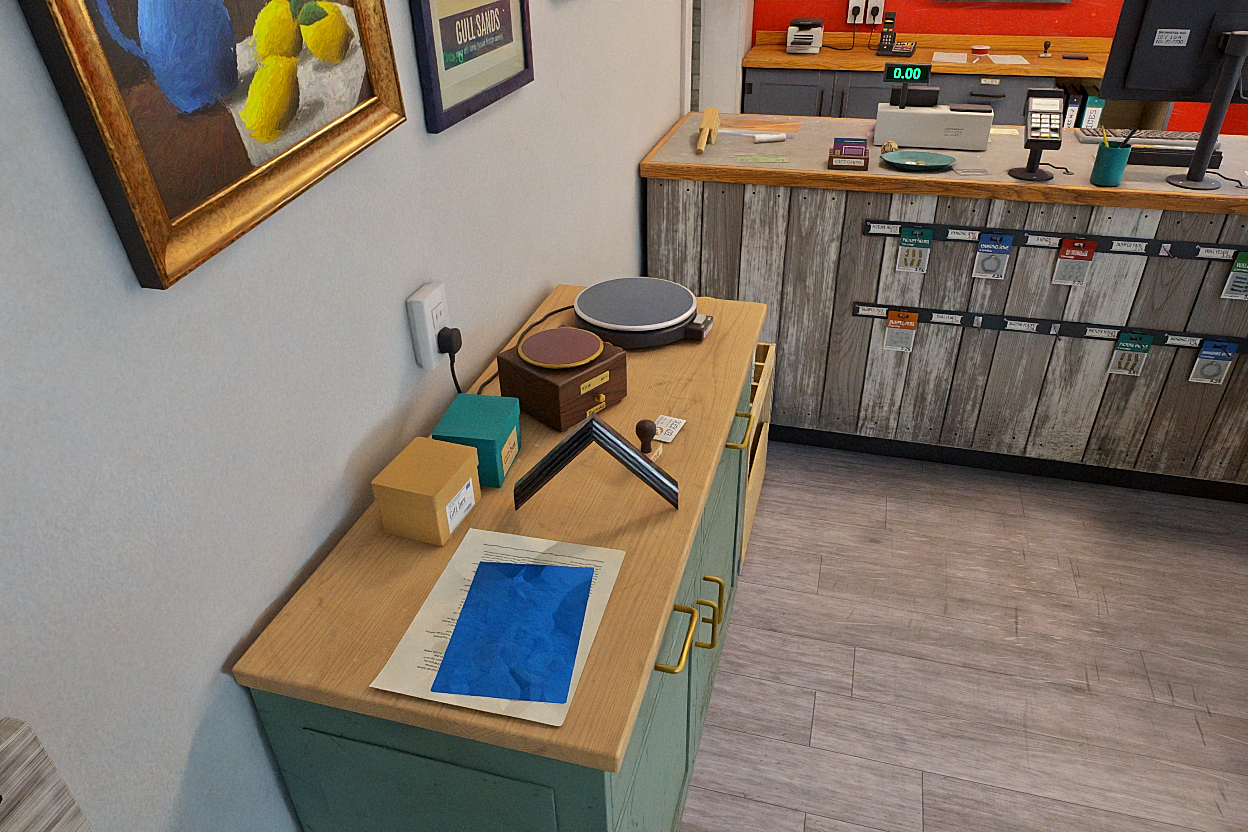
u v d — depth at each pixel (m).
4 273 0.660
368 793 1.034
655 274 2.585
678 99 2.804
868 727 1.887
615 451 1.122
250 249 0.923
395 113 1.119
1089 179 2.169
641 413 1.384
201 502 0.901
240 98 0.858
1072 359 2.379
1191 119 3.839
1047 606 2.186
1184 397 2.350
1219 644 2.068
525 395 1.357
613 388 1.382
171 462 0.853
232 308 0.908
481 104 1.371
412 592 1.045
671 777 1.445
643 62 2.337
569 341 1.375
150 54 0.745
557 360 1.321
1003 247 2.256
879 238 2.347
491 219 1.513
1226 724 1.875
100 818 0.824
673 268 2.559
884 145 2.359
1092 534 2.418
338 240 1.077
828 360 2.581
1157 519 2.468
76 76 0.664
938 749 1.836
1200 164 2.100
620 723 0.877
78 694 0.779
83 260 0.726
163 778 0.900
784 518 2.505
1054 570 2.297
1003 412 2.516
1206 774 1.773
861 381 2.588
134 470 0.809
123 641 0.823
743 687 1.986
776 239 2.423
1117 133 2.464
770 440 2.850
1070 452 2.526
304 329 1.033
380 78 1.083
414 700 0.906
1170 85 2.095
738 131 2.657
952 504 2.545
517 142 1.579
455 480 1.111
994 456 2.659
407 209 1.230
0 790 0.633
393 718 0.912
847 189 2.277
